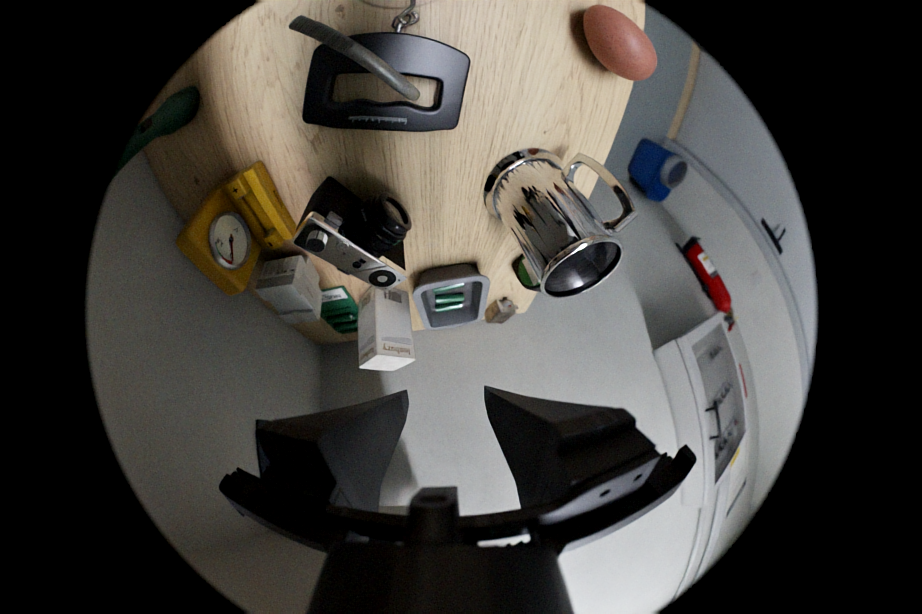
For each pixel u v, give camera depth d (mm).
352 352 486
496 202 204
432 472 365
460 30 65
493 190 198
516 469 72
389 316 297
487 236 274
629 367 462
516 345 499
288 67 57
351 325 378
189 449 82
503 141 161
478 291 335
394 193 195
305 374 393
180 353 112
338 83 88
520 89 114
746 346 435
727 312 471
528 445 63
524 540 277
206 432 118
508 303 418
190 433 93
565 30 52
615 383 444
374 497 65
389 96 110
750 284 394
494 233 271
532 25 55
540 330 517
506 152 172
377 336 268
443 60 81
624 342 497
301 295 217
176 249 108
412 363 477
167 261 95
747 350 424
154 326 76
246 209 134
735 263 491
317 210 133
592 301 561
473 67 96
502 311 416
